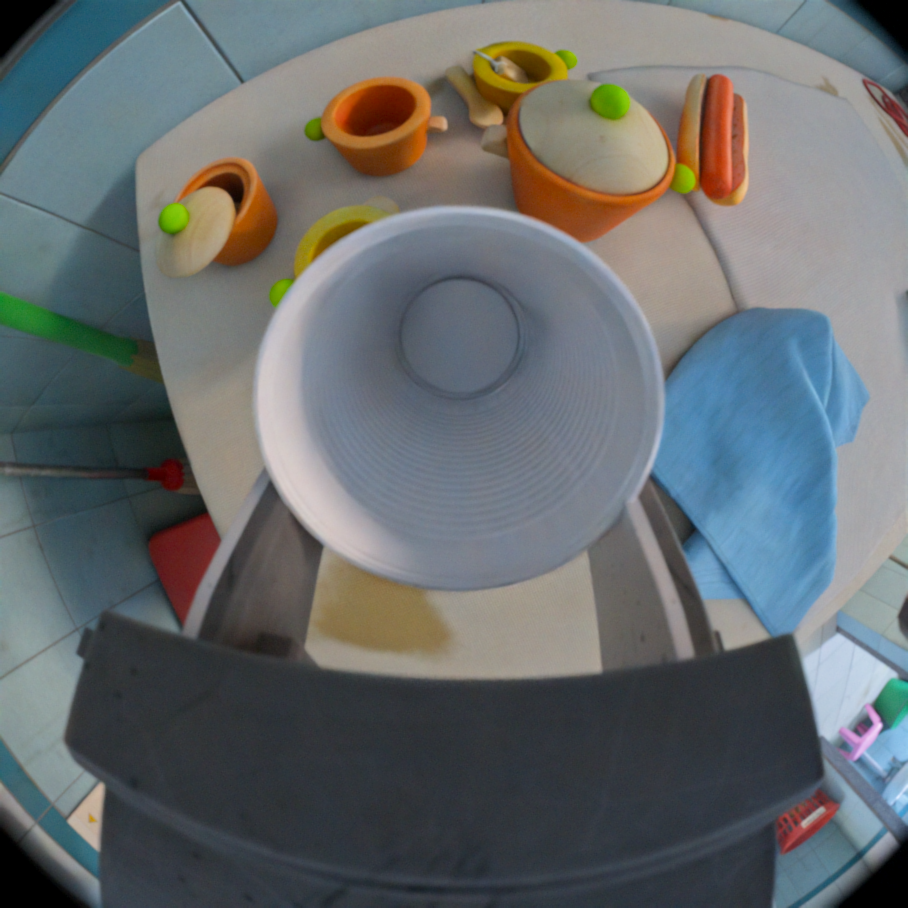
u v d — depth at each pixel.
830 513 0.190
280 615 0.065
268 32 0.149
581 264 0.056
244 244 0.173
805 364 0.166
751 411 0.186
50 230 0.186
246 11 0.118
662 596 0.054
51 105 0.079
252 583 0.057
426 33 0.180
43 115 0.080
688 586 0.055
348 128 0.166
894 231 0.178
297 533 0.076
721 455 0.193
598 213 0.140
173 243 0.140
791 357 0.164
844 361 0.178
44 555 0.430
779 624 0.211
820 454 0.172
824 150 0.176
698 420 0.194
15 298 0.193
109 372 0.518
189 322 0.202
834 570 0.201
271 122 0.189
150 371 0.443
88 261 0.267
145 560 0.710
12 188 0.108
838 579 0.210
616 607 0.071
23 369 0.317
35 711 0.250
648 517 0.068
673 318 0.198
